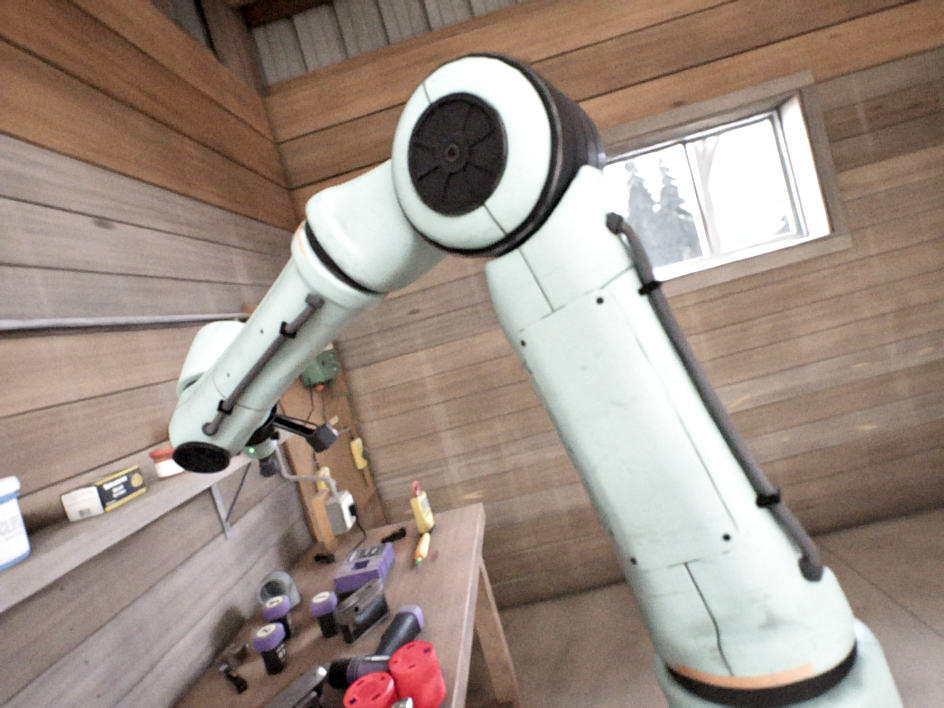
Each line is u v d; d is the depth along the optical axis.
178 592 1.143
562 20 2.366
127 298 1.232
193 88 1.846
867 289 2.381
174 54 1.759
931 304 2.369
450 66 0.255
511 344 0.285
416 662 0.843
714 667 0.234
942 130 2.302
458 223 0.262
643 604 0.264
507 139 0.240
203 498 1.308
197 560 1.228
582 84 2.384
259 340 0.380
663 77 2.363
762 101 2.337
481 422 2.547
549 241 0.254
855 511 2.467
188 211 1.588
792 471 2.472
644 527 0.252
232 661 1.122
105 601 0.964
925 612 1.855
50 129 1.134
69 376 1.017
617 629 2.229
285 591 1.333
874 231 2.358
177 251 1.479
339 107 2.462
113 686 0.934
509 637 2.382
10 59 1.076
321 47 2.655
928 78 2.289
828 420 2.440
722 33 2.327
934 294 2.364
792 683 0.225
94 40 1.364
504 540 2.589
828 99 2.323
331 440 0.583
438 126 0.256
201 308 1.522
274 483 1.660
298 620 1.263
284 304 0.358
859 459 2.447
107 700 0.916
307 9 2.643
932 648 1.700
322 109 2.468
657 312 0.253
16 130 1.046
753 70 2.333
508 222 0.253
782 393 2.443
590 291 0.250
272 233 2.171
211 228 1.696
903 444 2.429
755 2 2.307
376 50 2.602
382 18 2.629
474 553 1.364
